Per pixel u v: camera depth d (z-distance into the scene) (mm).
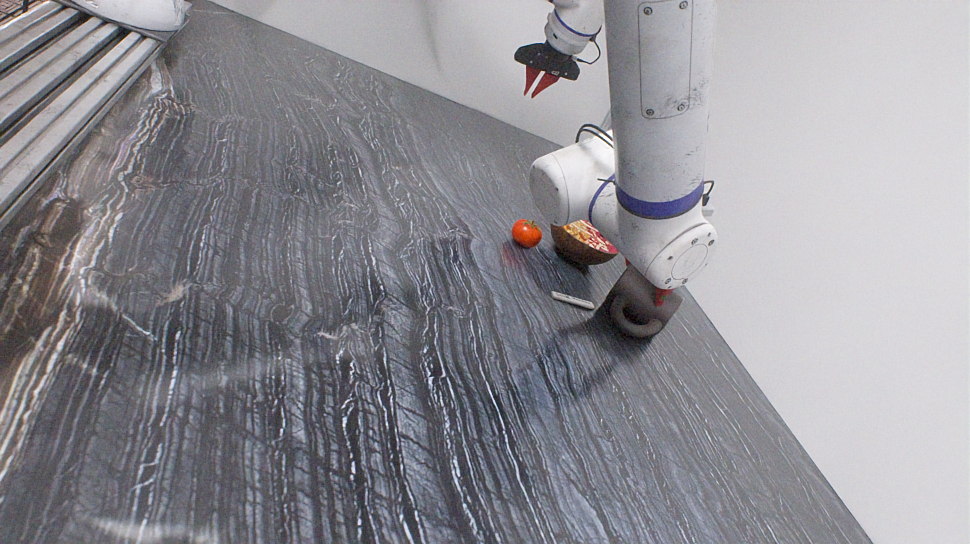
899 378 926
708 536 749
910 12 1079
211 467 535
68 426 509
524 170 1570
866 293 1010
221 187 896
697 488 817
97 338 591
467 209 1218
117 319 620
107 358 578
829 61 1211
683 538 727
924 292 928
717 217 1374
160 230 759
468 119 1715
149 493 494
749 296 1230
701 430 938
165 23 1132
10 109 752
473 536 598
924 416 880
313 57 1557
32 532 435
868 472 929
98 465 494
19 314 574
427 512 597
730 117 1426
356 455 615
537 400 818
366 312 809
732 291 1274
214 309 691
